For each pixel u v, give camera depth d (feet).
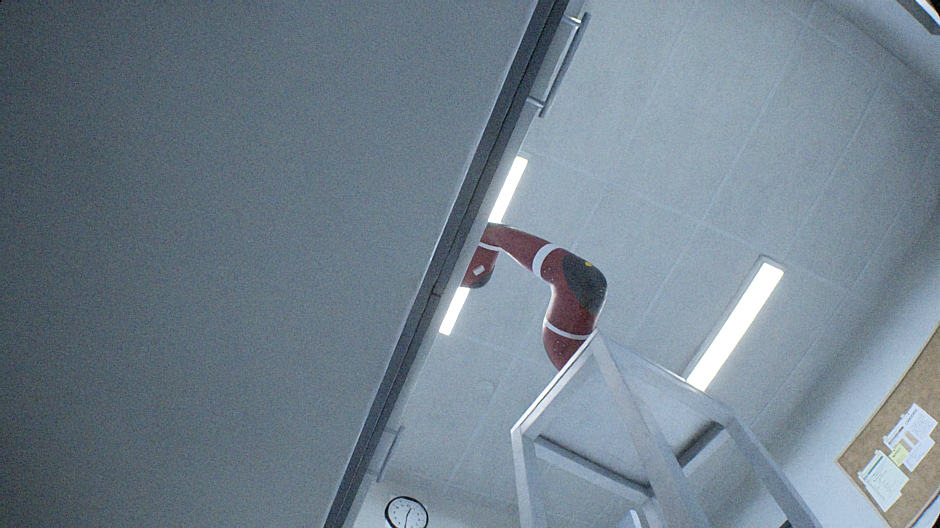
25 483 0.598
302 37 0.379
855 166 7.998
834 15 7.055
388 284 0.461
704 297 9.034
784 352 9.474
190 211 0.437
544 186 8.296
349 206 0.433
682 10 7.177
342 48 0.383
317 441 0.536
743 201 8.312
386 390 2.736
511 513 11.260
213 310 0.476
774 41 7.282
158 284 0.466
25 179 0.426
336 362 0.495
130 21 0.373
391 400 2.793
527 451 2.962
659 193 8.299
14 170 0.422
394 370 2.684
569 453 3.226
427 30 0.377
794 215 8.380
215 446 0.545
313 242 0.446
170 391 0.516
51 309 0.481
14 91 0.392
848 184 8.128
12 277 0.468
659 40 7.365
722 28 7.250
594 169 8.170
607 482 3.234
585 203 8.395
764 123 7.789
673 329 9.304
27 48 0.377
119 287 0.469
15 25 0.368
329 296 0.467
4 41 0.373
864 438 8.138
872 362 8.651
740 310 8.867
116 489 0.584
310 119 0.404
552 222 8.536
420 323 2.597
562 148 8.049
